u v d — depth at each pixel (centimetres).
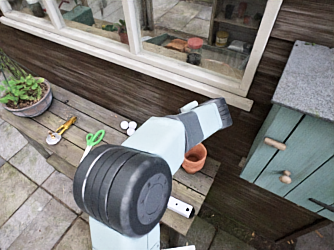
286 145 54.5
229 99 74.7
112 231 24.7
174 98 97.0
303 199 66.4
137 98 113.5
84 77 128.2
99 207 23.3
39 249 153.6
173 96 96.5
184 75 82.0
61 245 154.6
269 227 137.4
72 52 114.3
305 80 45.6
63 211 169.7
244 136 88.9
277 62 60.1
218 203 152.7
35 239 157.9
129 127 116.7
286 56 57.9
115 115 125.5
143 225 24.2
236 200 135.8
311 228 108.2
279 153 57.9
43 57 137.0
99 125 121.8
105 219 23.5
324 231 150.5
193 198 93.4
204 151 90.2
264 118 76.9
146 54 88.1
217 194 143.4
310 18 49.0
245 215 143.7
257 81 68.2
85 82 131.2
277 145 54.2
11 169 195.8
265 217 130.5
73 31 103.7
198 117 38.9
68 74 136.1
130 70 98.9
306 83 45.2
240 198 129.8
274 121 51.2
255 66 63.8
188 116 36.2
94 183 23.9
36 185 184.9
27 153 205.9
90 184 24.2
